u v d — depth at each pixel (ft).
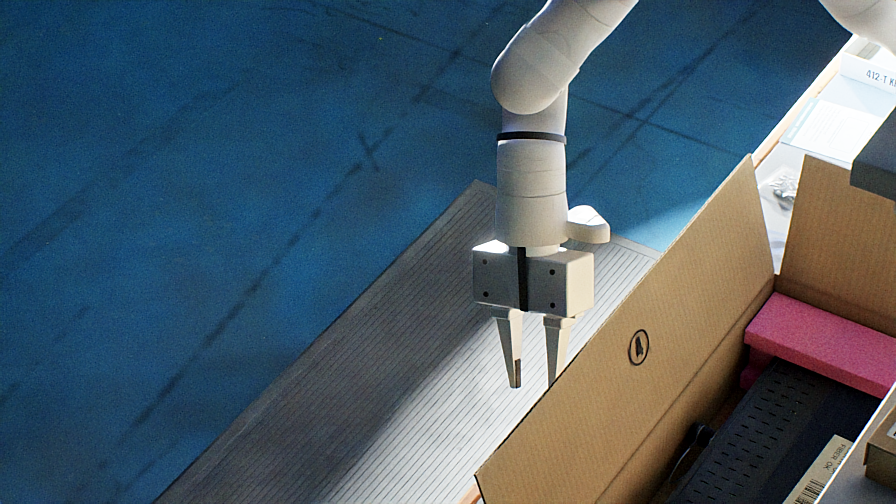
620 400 6.187
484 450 10.582
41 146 12.733
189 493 10.414
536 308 6.502
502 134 6.423
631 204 12.119
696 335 6.523
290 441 10.673
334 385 10.988
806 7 13.672
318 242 11.935
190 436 10.741
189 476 10.502
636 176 12.324
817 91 8.357
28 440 10.754
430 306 11.460
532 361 11.090
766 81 13.036
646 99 12.925
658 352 6.337
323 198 12.250
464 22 13.655
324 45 13.496
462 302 11.473
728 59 13.235
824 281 6.835
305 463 10.552
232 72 13.289
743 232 6.693
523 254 6.473
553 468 5.920
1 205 12.291
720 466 6.454
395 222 12.056
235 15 13.802
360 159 12.534
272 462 10.565
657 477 6.606
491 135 12.683
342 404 10.874
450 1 13.856
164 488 10.459
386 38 13.537
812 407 6.644
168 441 10.718
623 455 6.243
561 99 6.499
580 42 6.249
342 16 13.754
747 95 12.926
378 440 10.664
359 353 11.180
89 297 11.620
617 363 6.144
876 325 6.804
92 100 13.095
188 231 12.048
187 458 10.618
